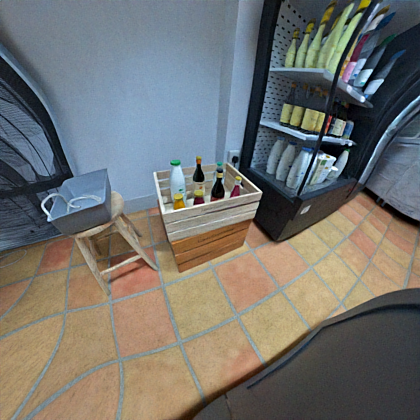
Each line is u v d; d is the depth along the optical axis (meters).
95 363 0.415
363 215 1.353
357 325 0.283
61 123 0.573
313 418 0.173
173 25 0.514
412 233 1.154
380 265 0.848
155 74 0.663
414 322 0.203
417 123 1.300
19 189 0.578
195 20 0.530
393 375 0.167
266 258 0.926
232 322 0.636
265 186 0.930
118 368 0.418
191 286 0.765
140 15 0.456
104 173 0.614
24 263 0.678
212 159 1.205
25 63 0.423
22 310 0.511
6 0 0.378
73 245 0.870
